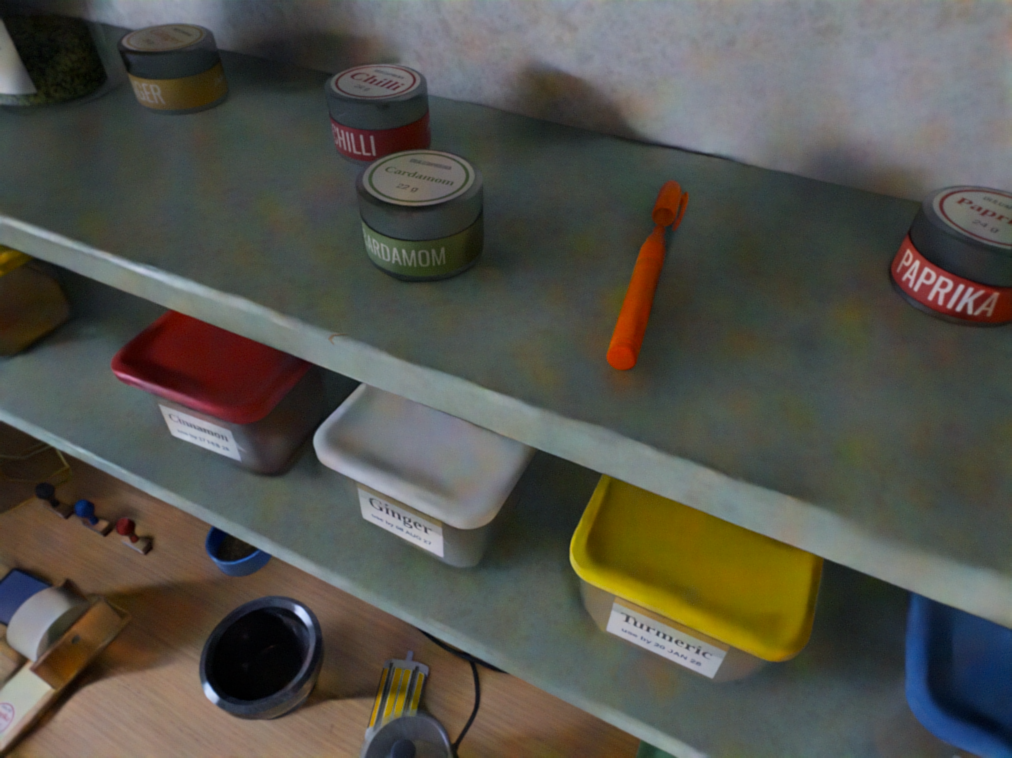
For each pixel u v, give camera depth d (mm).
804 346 257
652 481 228
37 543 956
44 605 789
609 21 349
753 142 356
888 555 201
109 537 964
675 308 273
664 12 335
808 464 217
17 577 908
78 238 303
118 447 573
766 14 316
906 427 229
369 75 350
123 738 777
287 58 457
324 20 424
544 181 345
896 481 212
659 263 278
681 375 245
